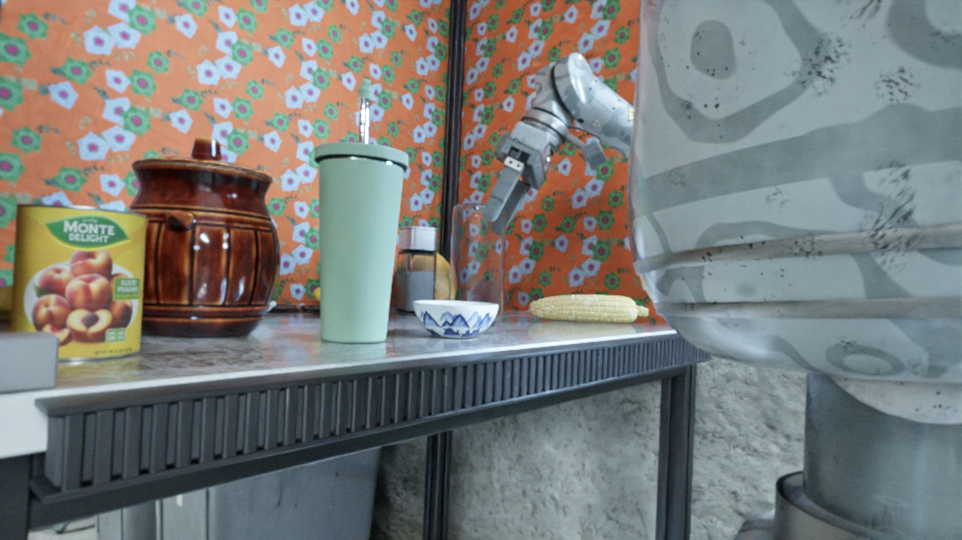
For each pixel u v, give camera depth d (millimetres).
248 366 378
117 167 848
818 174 206
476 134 1319
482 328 607
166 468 301
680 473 912
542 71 765
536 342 601
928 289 199
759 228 227
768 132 213
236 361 396
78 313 371
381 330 540
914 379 232
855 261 207
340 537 1302
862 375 241
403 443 1546
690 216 252
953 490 268
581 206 1119
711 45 220
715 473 988
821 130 201
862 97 191
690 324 291
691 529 1011
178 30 907
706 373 997
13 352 275
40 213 365
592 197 1103
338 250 518
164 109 894
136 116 865
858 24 187
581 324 889
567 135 754
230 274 507
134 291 403
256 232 531
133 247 399
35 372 281
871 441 286
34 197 775
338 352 462
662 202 265
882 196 196
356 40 1159
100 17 828
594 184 1101
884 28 183
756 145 217
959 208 186
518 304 1216
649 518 1065
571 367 592
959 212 186
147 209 497
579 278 1116
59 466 266
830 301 218
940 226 189
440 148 1342
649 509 1068
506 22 1271
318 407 369
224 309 512
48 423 278
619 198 1064
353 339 521
